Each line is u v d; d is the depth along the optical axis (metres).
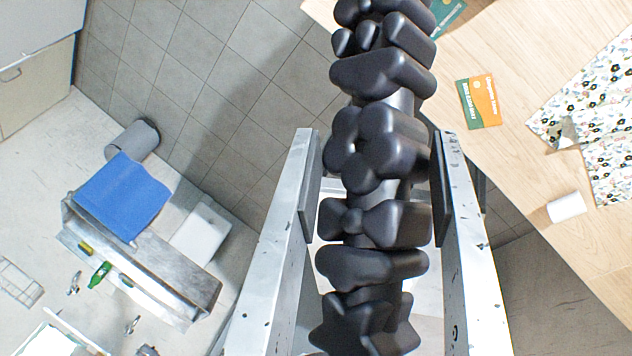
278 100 1.875
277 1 1.520
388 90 0.115
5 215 1.766
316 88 1.749
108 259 1.916
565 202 0.507
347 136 0.119
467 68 0.467
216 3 1.621
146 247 1.779
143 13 1.793
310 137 0.114
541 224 0.581
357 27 0.122
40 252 1.796
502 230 1.891
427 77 0.121
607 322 1.134
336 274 0.115
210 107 2.074
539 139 0.488
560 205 0.512
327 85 1.717
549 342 1.289
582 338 1.177
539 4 0.376
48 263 1.795
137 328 1.918
